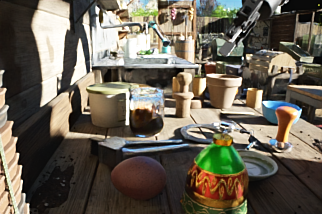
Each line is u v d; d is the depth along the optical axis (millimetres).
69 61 735
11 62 378
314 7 14090
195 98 825
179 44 4608
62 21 652
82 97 770
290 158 441
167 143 485
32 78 464
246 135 560
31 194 363
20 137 345
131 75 1389
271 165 382
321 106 826
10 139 156
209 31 8917
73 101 656
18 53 401
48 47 549
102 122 628
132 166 322
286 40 6897
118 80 1419
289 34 6708
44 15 515
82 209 330
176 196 351
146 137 565
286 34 6864
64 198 349
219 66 4101
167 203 337
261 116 694
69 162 459
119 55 2232
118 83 689
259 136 550
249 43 8973
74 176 411
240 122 647
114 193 363
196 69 1310
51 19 562
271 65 2501
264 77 2525
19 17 397
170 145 454
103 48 2202
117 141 452
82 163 454
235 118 680
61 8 636
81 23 907
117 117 622
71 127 632
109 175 412
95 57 1551
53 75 589
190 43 4564
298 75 2402
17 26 392
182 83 658
